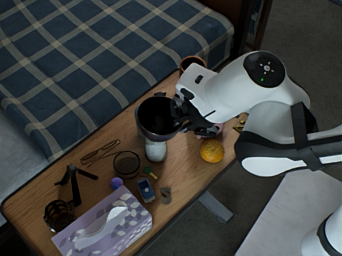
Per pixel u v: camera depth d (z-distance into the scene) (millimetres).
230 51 1975
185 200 1166
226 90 705
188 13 1847
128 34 1781
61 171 1226
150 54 1710
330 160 625
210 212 1935
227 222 1797
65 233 1031
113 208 1014
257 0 2211
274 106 703
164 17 1837
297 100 705
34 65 1679
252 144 677
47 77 1642
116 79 1637
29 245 1096
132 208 1065
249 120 720
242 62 671
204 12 1846
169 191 1177
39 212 1155
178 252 1833
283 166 673
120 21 1828
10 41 1760
